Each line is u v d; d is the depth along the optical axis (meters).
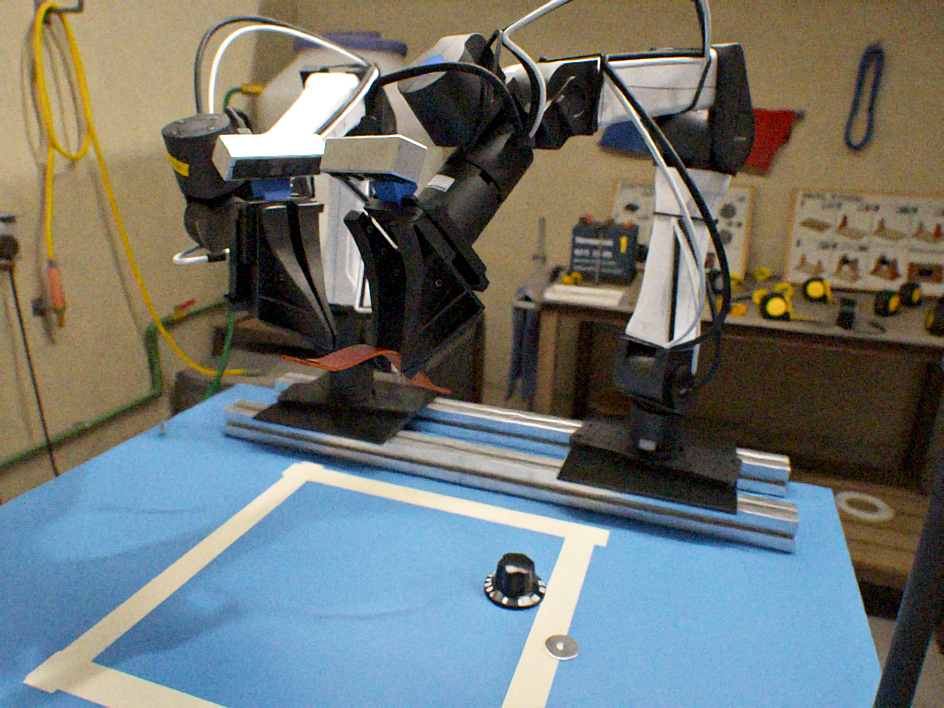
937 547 0.383
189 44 2.118
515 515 0.800
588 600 0.660
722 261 0.548
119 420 2.057
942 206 2.032
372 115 0.491
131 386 2.083
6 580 0.665
